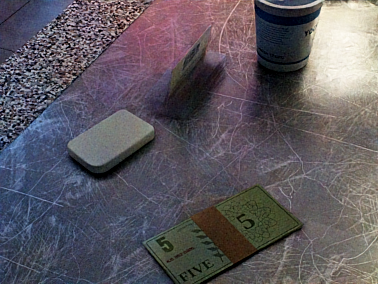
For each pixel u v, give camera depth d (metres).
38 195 0.589
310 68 0.715
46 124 0.659
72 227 0.562
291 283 0.516
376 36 0.755
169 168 0.610
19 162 0.620
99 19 0.795
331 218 0.562
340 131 0.641
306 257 0.533
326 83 0.696
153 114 0.666
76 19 0.796
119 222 0.564
